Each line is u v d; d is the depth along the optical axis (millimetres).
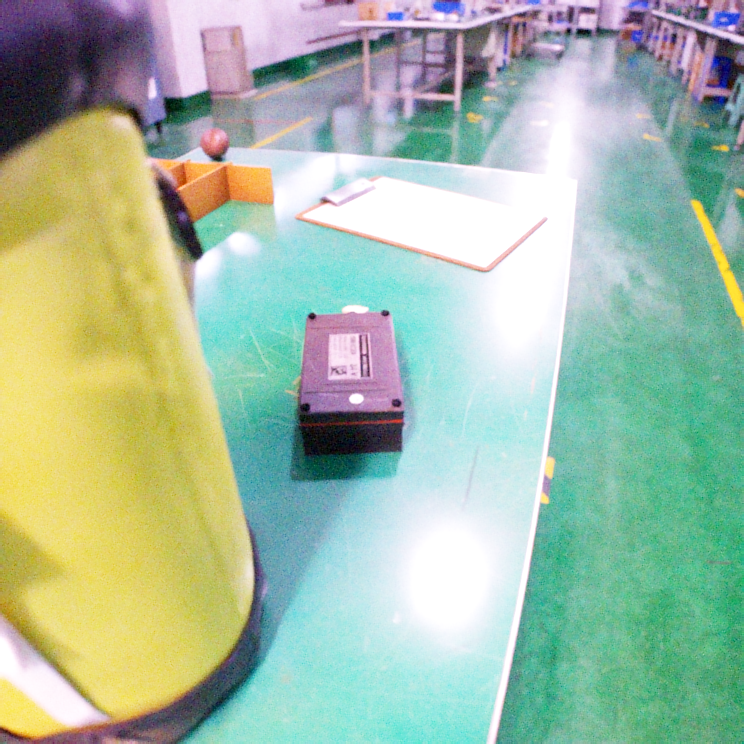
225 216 822
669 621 1071
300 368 514
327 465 418
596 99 5662
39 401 131
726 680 963
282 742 260
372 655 299
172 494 190
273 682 286
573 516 1310
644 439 1512
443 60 8059
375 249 714
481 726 265
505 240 725
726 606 1087
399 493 395
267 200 854
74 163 128
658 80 7154
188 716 241
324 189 905
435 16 4291
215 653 246
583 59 8782
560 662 1020
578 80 6749
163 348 176
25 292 121
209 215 828
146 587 189
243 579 269
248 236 758
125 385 154
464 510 381
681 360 1809
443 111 4915
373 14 4508
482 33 5672
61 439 140
